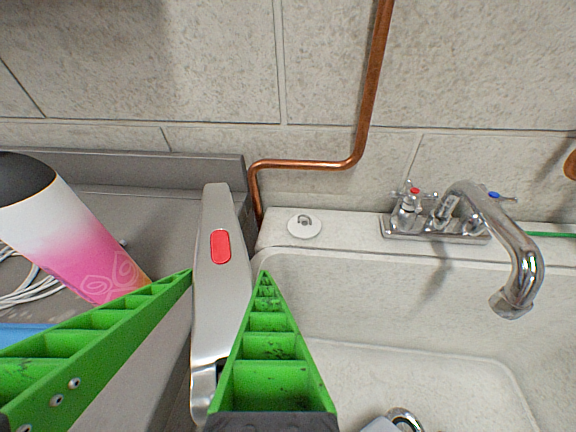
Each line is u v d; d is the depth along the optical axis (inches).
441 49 10.52
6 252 12.93
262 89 12.54
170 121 14.58
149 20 10.98
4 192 5.70
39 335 3.39
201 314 5.44
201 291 5.79
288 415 2.28
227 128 14.42
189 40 11.36
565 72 10.60
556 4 9.16
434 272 14.34
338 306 18.28
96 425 7.74
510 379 20.09
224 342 5.12
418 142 13.75
